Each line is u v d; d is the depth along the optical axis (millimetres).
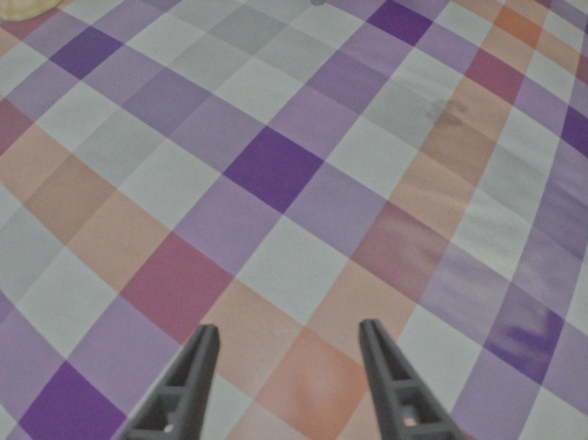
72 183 210
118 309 184
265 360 180
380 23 280
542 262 209
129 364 174
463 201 221
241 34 265
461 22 291
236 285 193
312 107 241
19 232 196
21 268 188
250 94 242
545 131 250
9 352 170
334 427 169
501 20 299
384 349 85
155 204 208
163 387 71
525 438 168
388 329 189
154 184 213
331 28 273
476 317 194
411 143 235
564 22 313
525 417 173
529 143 244
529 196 226
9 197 204
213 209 209
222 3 279
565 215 223
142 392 169
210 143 226
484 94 258
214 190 214
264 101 241
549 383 180
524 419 172
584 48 299
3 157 214
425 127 241
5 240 193
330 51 263
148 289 189
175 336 181
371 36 273
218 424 166
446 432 57
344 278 198
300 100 243
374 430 169
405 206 217
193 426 65
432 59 268
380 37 273
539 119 254
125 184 212
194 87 242
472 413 173
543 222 219
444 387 178
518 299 199
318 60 258
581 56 293
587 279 206
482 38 285
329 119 238
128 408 166
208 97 240
